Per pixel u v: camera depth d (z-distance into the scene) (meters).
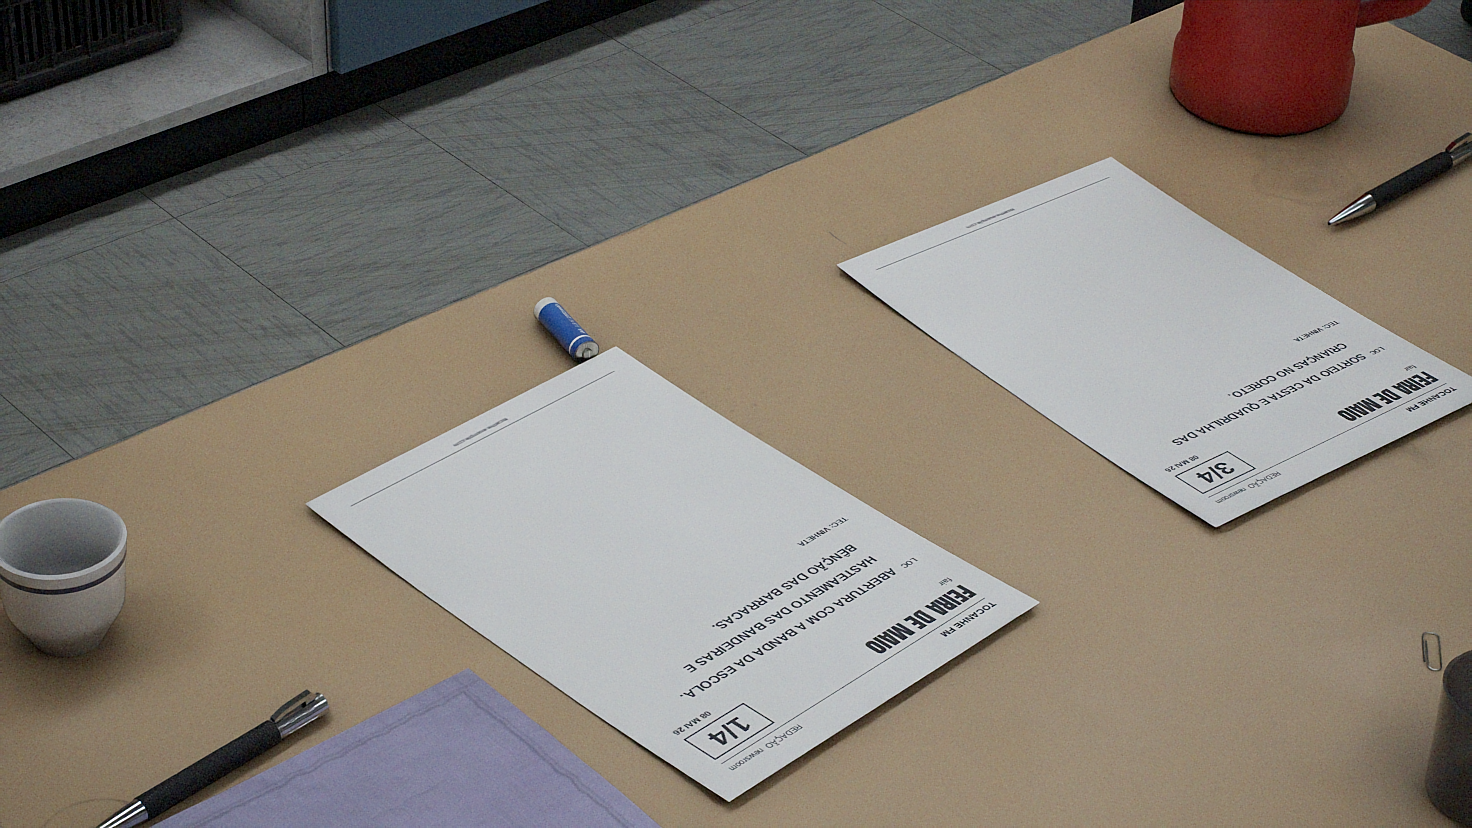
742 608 1.511
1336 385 1.683
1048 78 1.955
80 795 1.388
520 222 3.246
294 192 3.280
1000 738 1.441
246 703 1.443
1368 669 1.491
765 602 1.516
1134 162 1.874
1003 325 1.722
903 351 1.699
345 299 3.116
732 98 3.475
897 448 1.625
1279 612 1.524
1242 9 1.863
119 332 3.055
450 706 1.445
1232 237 1.806
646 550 1.546
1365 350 1.713
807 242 1.787
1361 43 2.007
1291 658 1.496
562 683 1.461
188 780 1.383
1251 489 1.600
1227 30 1.876
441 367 1.672
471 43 3.493
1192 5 1.897
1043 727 1.448
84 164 3.212
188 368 3.009
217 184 3.288
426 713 1.440
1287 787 1.420
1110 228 1.807
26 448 2.893
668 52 3.556
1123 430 1.644
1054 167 1.866
